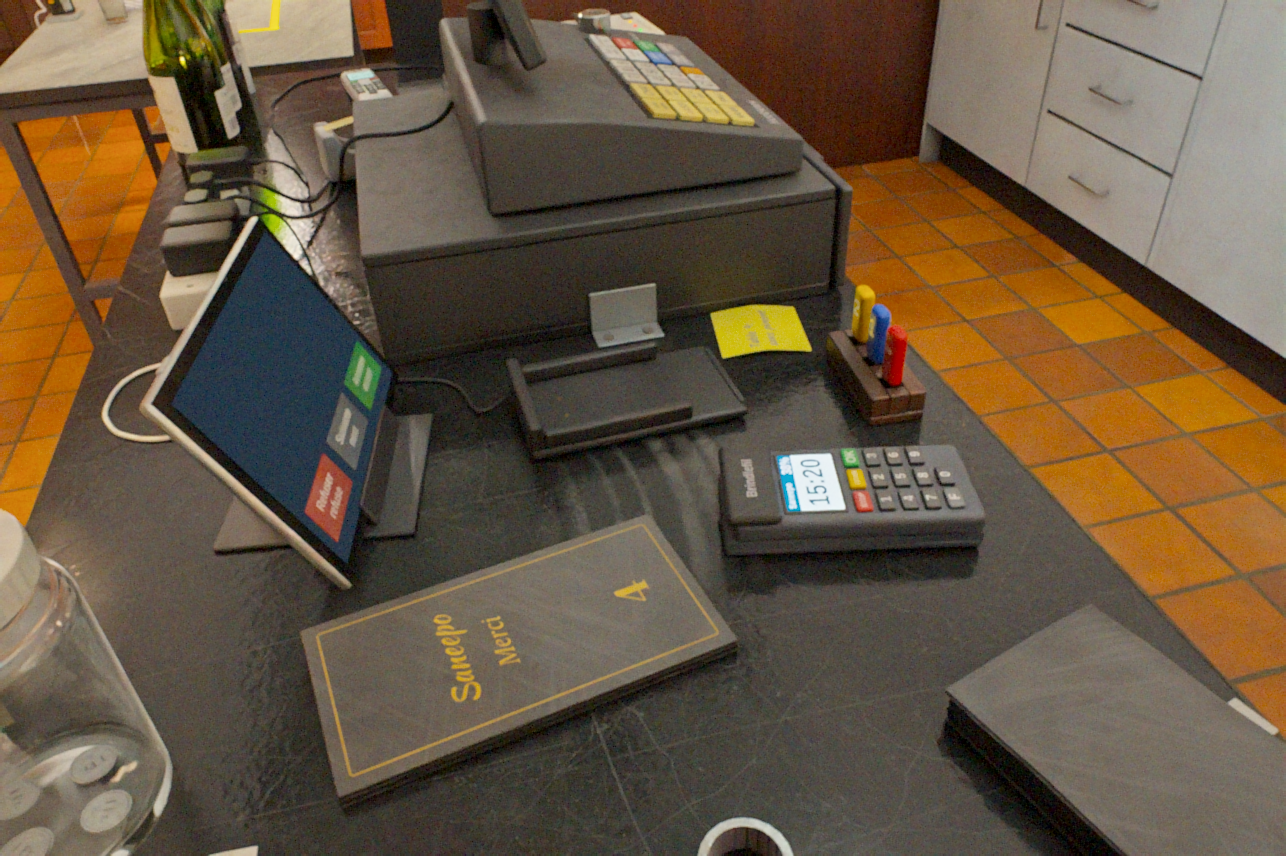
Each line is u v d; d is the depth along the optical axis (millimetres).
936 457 653
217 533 666
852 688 539
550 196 810
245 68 1456
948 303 2715
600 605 582
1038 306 2680
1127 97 2476
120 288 969
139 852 478
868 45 3293
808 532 611
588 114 791
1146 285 2630
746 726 522
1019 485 672
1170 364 2422
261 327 645
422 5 1550
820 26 3213
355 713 526
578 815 484
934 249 2983
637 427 719
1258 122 2112
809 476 641
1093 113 2608
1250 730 477
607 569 607
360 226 814
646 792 493
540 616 577
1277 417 2233
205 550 652
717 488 683
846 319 863
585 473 702
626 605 582
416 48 1584
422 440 736
